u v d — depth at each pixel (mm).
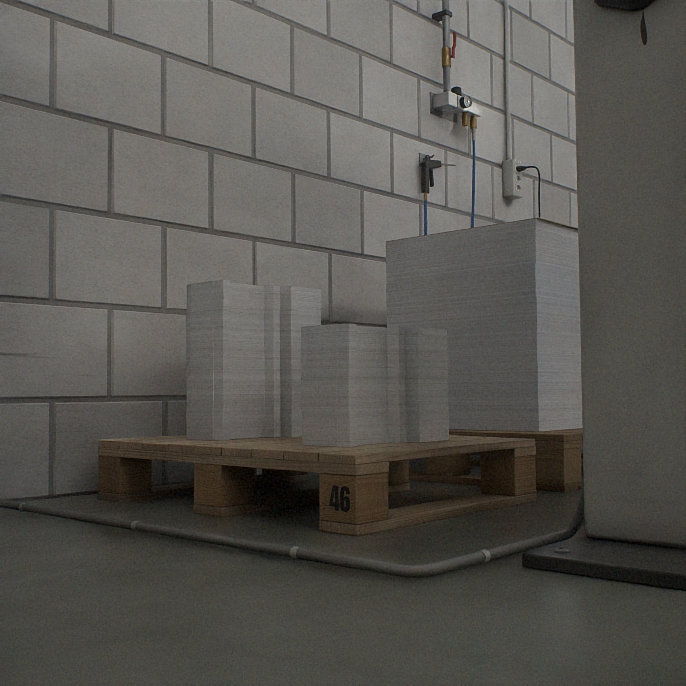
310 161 2741
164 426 2302
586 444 1328
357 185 2912
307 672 770
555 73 3938
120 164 2226
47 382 2054
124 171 2234
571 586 1095
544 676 754
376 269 2958
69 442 2090
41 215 2060
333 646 847
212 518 1709
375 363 1804
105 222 2187
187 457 1804
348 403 1703
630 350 1285
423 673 764
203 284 2007
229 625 927
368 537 1473
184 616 965
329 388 1729
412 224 3115
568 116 4022
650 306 1267
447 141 3295
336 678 753
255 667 785
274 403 2072
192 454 1794
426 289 2497
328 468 1536
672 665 780
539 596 1044
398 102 3084
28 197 2038
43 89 2077
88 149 2160
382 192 3008
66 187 2111
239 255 2509
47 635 895
